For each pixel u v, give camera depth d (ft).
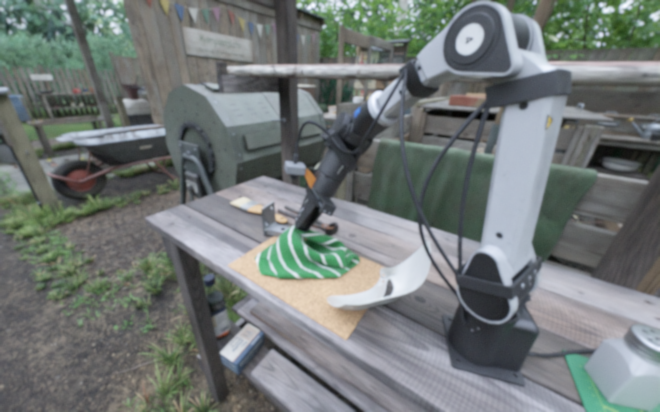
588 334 1.311
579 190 2.261
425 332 1.294
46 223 6.319
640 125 9.578
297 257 1.685
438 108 5.782
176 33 10.190
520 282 0.919
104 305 4.305
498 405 1.006
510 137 0.843
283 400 2.365
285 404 2.361
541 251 2.563
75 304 4.277
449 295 1.527
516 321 1.023
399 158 3.111
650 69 0.968
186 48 10.579
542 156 0.817
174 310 4.181
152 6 9.333
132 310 4.226
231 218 2.291
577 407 1.009
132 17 8.914
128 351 3.604
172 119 4.158
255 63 13.585
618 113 10.848
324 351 2.721
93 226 6.512
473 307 1.021
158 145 8.518
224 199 2.644
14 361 3.428
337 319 1.338
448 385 1.068
